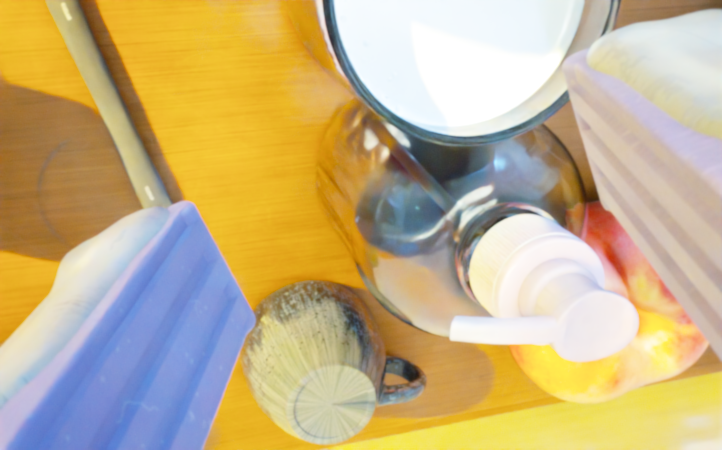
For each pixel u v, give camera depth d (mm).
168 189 298
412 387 317
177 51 281
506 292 190
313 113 302
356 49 180
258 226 312
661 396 500
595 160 62
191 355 60
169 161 294
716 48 50
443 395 365
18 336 55
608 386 289
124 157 283
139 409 51
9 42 266
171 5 275
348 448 462
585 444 455
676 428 466
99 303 54
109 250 62
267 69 292
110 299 54
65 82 275
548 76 193
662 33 54
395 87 186
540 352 292
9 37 265
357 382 287
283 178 308
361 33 179
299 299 308
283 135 302
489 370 367
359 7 177
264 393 293
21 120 275
